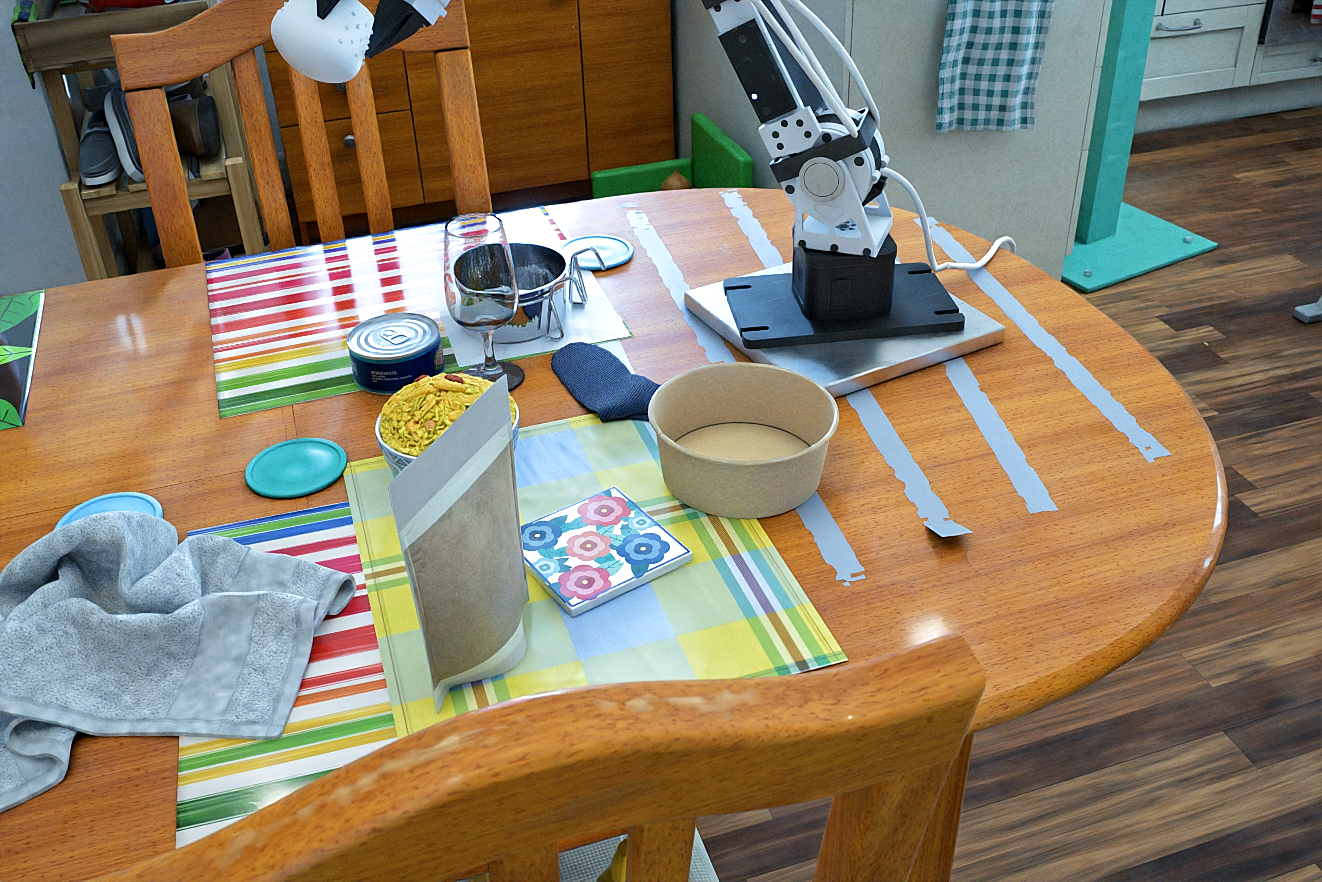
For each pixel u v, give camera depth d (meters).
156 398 1.145
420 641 0.861
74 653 0.821
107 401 1.143
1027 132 2.525
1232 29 3.526
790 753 0.476
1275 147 3.560
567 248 1.369
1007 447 1.035
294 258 1.382
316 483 1.018
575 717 0.436
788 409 1.045
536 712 0.434
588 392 1.122
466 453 0.766
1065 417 1.070
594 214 1.456
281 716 0.802
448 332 1.228
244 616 0.850
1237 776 1.677
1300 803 1.635
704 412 1.055
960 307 1.203
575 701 0.441
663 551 0.919
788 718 0.473
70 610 0.823
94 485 1.031
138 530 0.877
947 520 0.957
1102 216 3.008
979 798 1.664
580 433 1.070
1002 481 0.996
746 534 0.948
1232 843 1.587
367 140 1.431
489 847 0.447
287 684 0.823
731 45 1.067
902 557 0.922
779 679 0.489
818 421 1.018
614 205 1.476
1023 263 1.317
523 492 1.002
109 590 0.886
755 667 0.830
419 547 0.734
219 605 0.842
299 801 0.428
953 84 2.354
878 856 0.582
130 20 2.177
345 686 0.828
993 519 0.956
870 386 1.122
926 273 1.243
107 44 2.186
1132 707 1.789
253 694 0.818
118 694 0.819
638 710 0.446
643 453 1.042
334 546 0.953
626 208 1.468
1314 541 2.085
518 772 0.420
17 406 1.140
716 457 1.022
